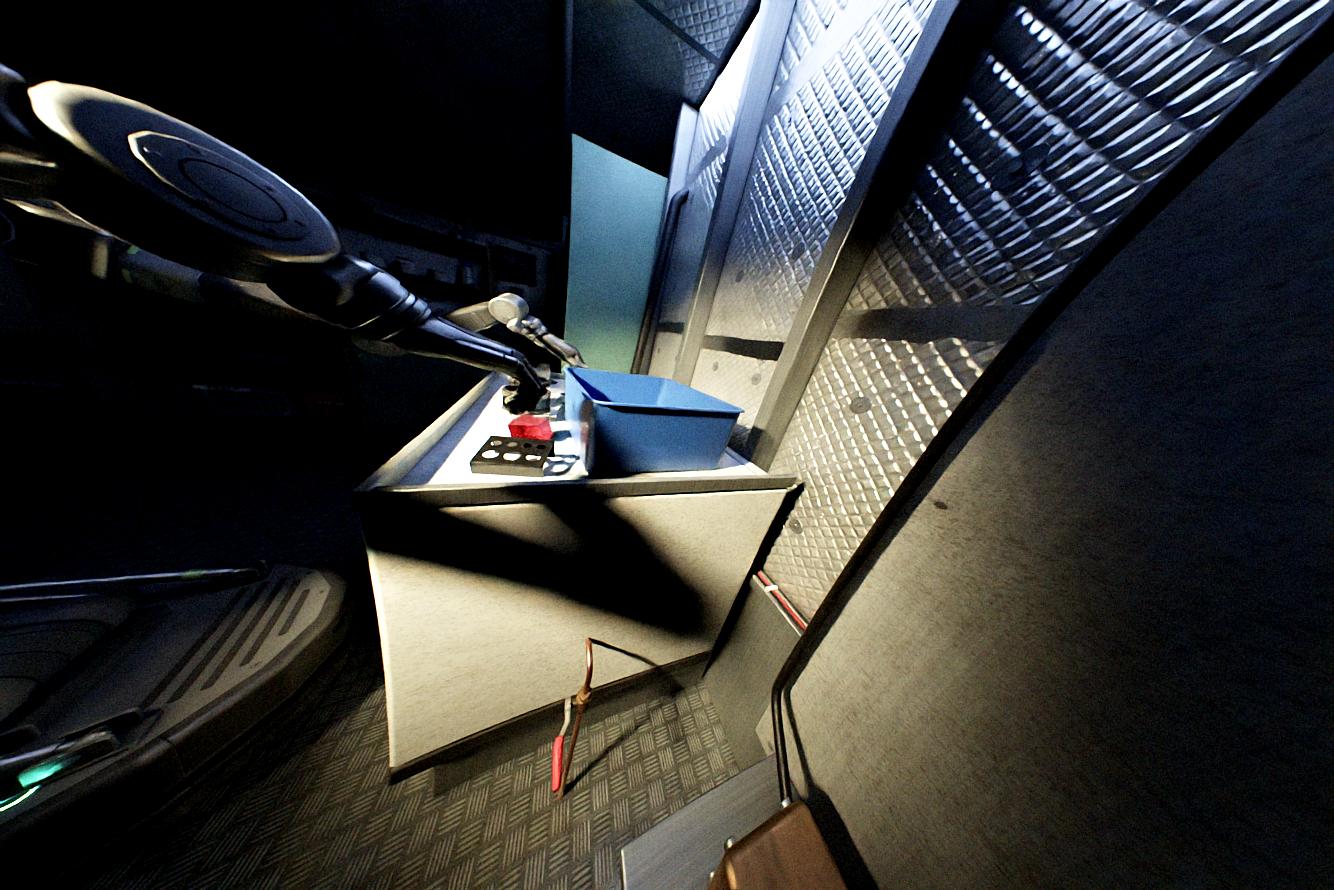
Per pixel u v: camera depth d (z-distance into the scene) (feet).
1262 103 0.655
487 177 5.522
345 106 4.727
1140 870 0.842
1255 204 0.729
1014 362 0.829
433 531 1.116
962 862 1.098
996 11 1.321
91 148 0.544
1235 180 0.749
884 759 1.259
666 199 3.881
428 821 2.038
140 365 5.667
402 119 4.689
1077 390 0.846
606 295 4.223
